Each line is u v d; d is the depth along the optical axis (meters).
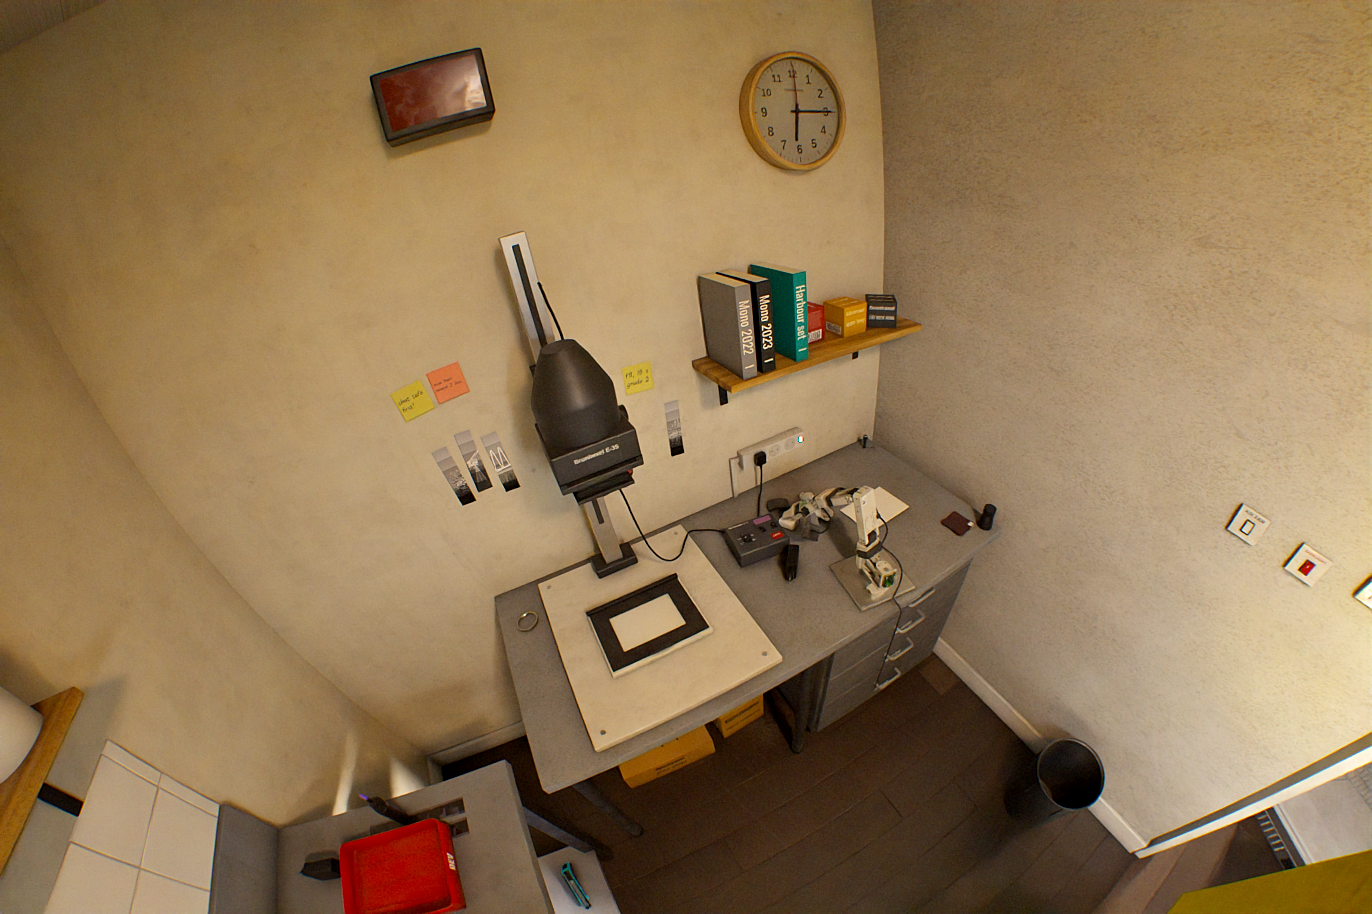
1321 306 0.323
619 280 1.000
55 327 0.455
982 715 1.442
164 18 0.324
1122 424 0.779
